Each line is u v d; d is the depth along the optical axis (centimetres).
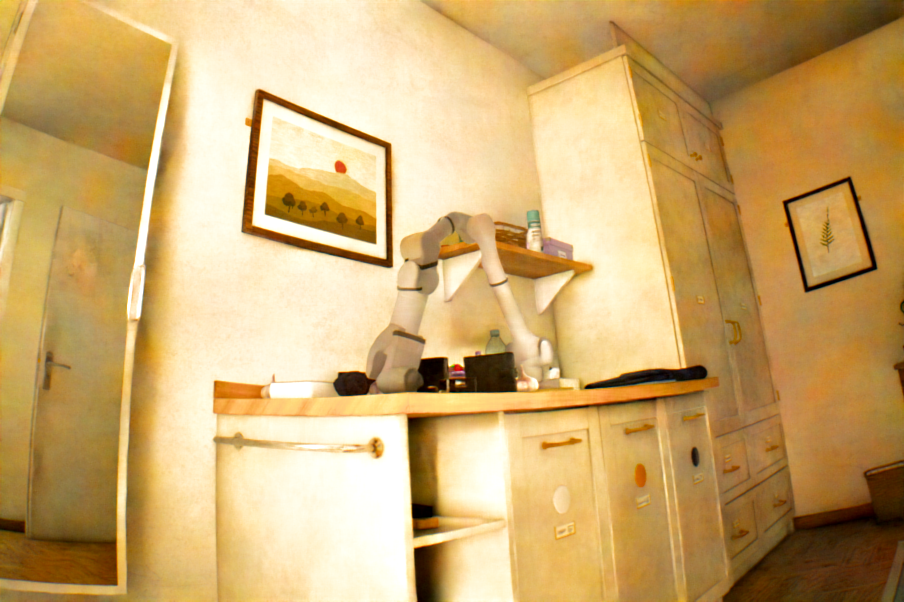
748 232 333.6
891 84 313.2
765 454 237.5
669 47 328.9
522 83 323.5
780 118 350.1
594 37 316.2
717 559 157.3
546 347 149.8
